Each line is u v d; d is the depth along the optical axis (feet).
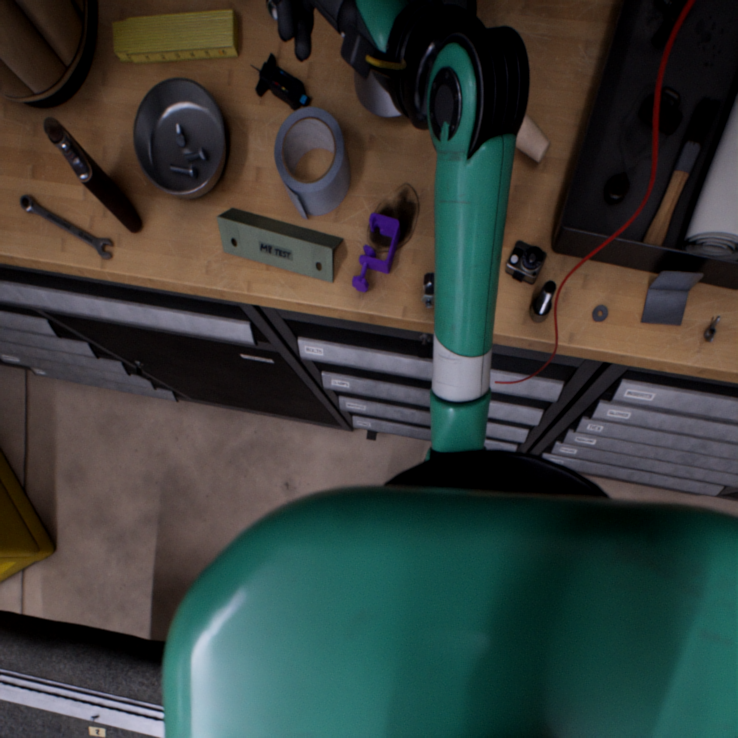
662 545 0.292
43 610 6.313
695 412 2.501
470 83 1.064
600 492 0.528
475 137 1.140
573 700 0.314
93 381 5.127
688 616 0.294
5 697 3.512
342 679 0.334
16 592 6.314
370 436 5.025
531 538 0.301
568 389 2.732
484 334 1.573
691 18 1.842
